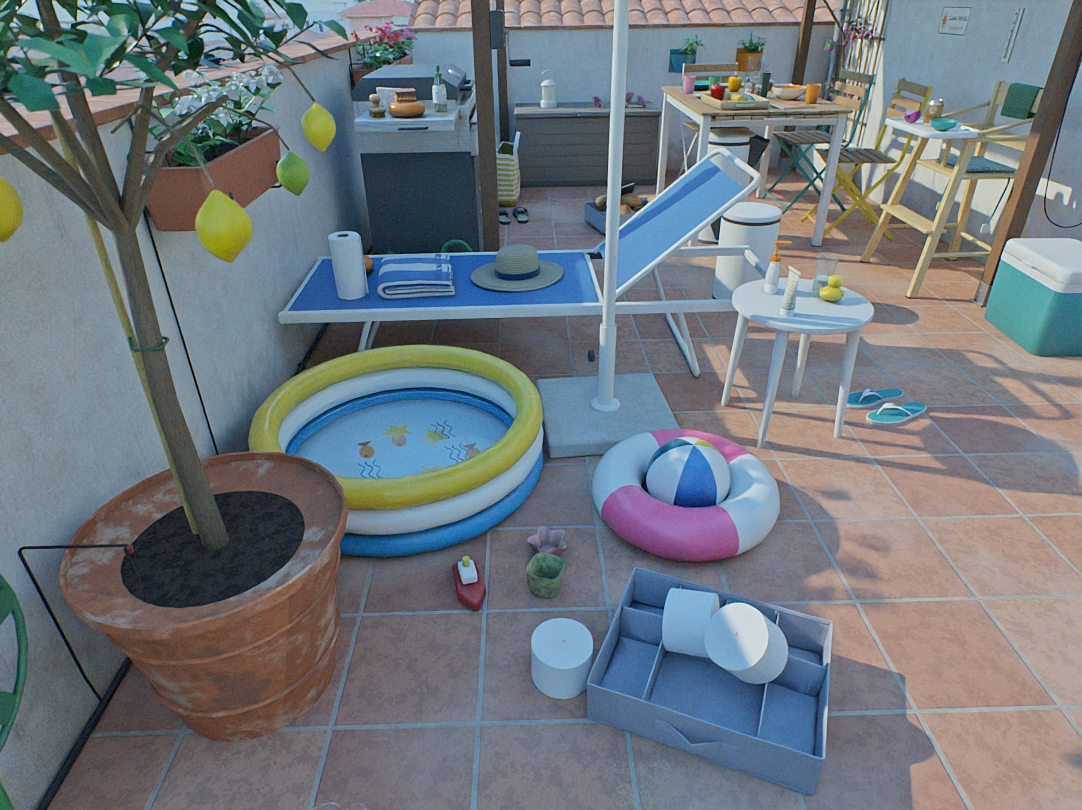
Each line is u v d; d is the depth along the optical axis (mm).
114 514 1378
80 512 1408
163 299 1748
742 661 1323
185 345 1839
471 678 1504
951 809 1250
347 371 2311
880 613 1645
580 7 7082
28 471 1265
